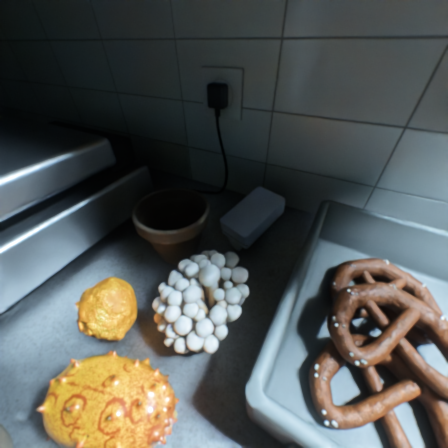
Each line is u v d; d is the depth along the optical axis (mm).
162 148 566
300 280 237
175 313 224
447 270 307
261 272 349
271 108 382
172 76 436
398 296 251
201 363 253
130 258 374
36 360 257
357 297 252
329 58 307
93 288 256
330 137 364
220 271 263
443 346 217
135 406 170
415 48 264
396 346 222
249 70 364
